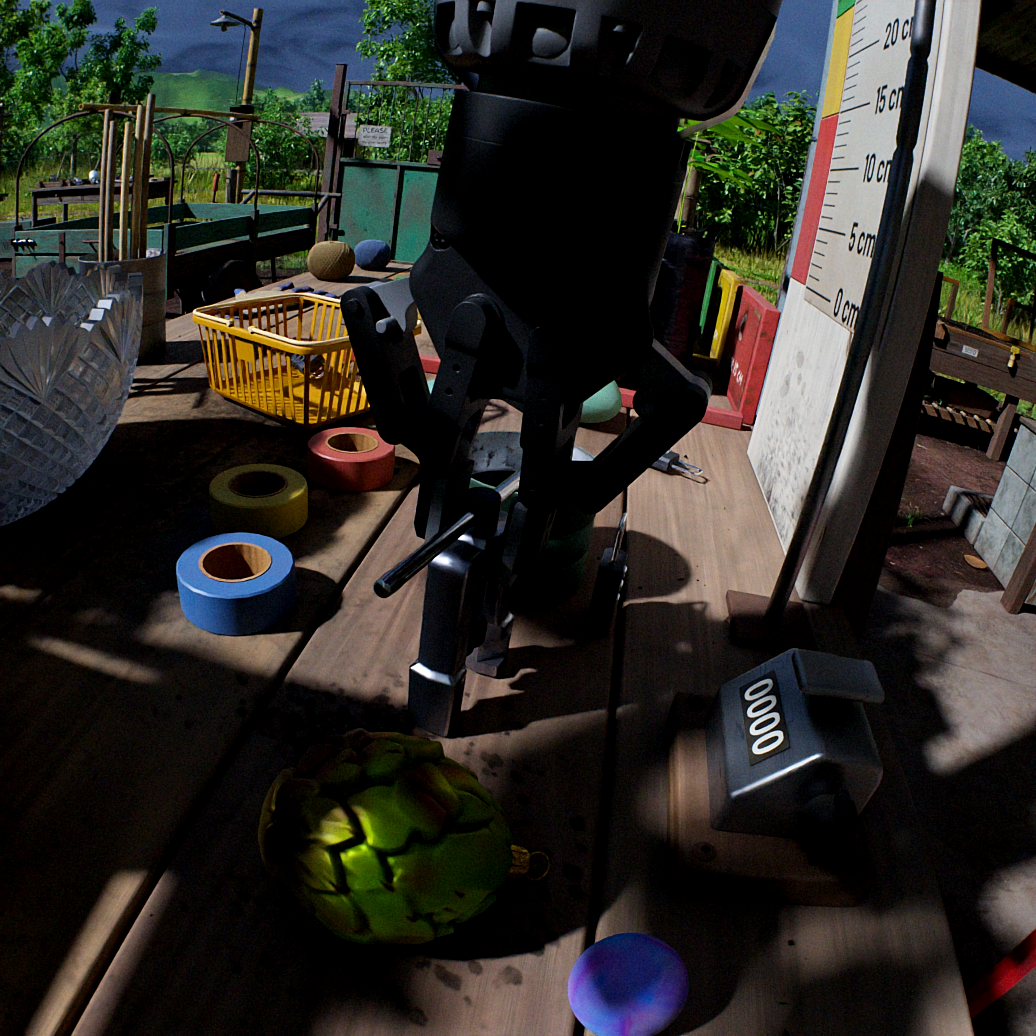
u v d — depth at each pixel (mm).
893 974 194
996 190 29339
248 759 258
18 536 362
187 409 571
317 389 641
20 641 285
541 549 268
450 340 223
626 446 228
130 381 395
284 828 170
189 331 797
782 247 14573
